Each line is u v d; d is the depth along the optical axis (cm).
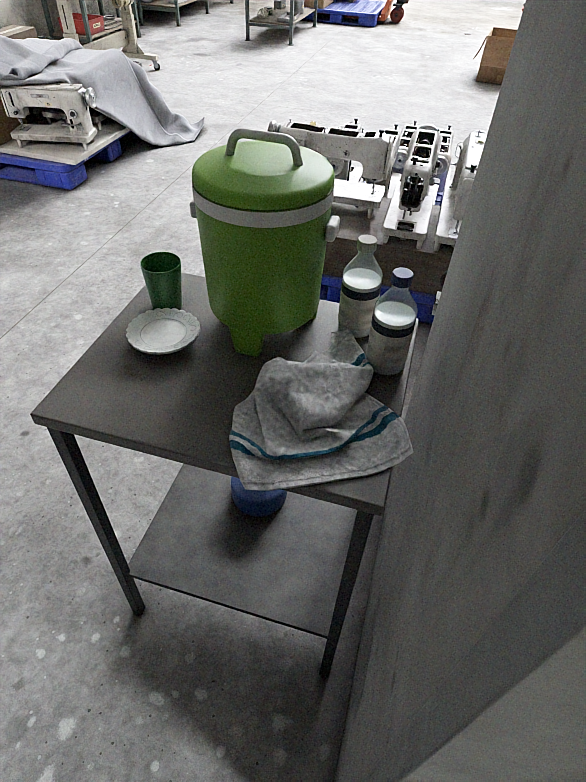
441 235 202.0
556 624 19.0
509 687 22.3
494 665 24.7
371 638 101.9
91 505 98.3
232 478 133.5
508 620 24.2
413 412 131.6
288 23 597.9
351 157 215.6
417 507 75.7
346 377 80.7
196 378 86.4
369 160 213.9
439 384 84.7
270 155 76.8
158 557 125.5
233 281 80.2
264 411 77.7
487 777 32.6
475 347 56.4
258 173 72.2
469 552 37.5
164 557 125.6
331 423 77.0
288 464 73.7
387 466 74.1
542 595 20.9
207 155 77.8
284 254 76.1
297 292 82.7
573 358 25.4
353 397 79.4
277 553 127.3
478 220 83.1
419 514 71.5
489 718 25.4
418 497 77.4
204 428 78.7
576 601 17.8
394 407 83.1
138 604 132.7
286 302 83.0
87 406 81.1
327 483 72.3
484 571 32.4
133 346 87.7
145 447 76.6
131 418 79.6
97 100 321.1
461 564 39.1
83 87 311.3
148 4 656.1
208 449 75.8
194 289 104.8
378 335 83.2
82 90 296.7
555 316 29.9
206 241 78.9
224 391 84.4
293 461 74.2
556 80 45.7
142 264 93.8
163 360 89.3
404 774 39.2
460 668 30.5
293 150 73.3
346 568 86.7
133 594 128.0
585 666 19.0
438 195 293.1
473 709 26.3
